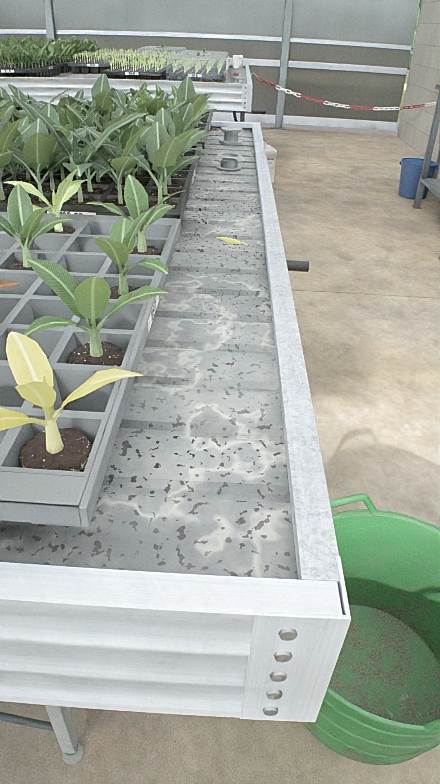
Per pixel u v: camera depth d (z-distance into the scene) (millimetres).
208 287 695
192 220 921
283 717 363
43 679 350
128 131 752
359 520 1136
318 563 320
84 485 318
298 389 469
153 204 798
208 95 1525
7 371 422
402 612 1210
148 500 390
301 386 473
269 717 363
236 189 1095
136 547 356
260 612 291
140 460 425
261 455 435
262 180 1065
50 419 334
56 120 815
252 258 784
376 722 801
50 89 2774
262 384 522
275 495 409
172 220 726
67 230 696
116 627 308
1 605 296
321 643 305
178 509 384
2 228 567
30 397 314
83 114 971
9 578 303
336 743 951
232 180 1155
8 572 306
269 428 465
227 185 1119
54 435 341
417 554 1139
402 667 1130
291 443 410
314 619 290
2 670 342
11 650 329
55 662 336
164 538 363
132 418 468
